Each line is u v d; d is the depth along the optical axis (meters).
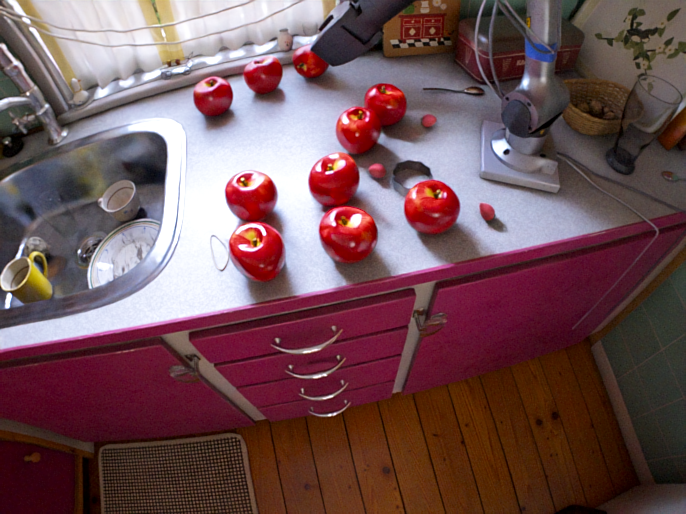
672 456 0.913
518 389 1.259
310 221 0.605
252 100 0.768
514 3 0.803
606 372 1.224
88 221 0.809
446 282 0.630
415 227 0.560
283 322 0.604
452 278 0.635
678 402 0.884
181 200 0.632
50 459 0.926
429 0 0.744
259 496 1.099
